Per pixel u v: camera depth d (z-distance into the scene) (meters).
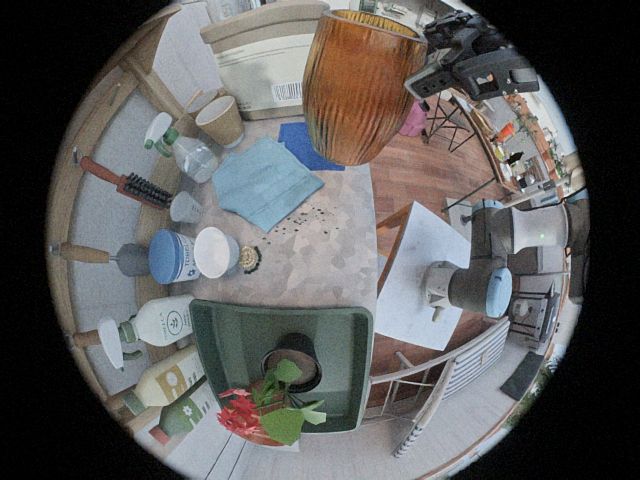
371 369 0.965
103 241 0.103
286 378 0.136
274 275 0.273
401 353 0.982
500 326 0.666
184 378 0.138
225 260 0.269
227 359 0.237
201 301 0.211
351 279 0.271
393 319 0.311
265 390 0.120
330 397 0.224
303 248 0.280
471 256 0.205
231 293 0.266
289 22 0.085
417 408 0.594
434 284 0.280
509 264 1.024
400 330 0.305
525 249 0.740
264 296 0.266
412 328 0.305
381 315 0.313
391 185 1.210
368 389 0.721
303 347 0.192
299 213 0.290
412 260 0.332
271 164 0.302
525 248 0.741
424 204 1.186
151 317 0.130
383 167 1.238
